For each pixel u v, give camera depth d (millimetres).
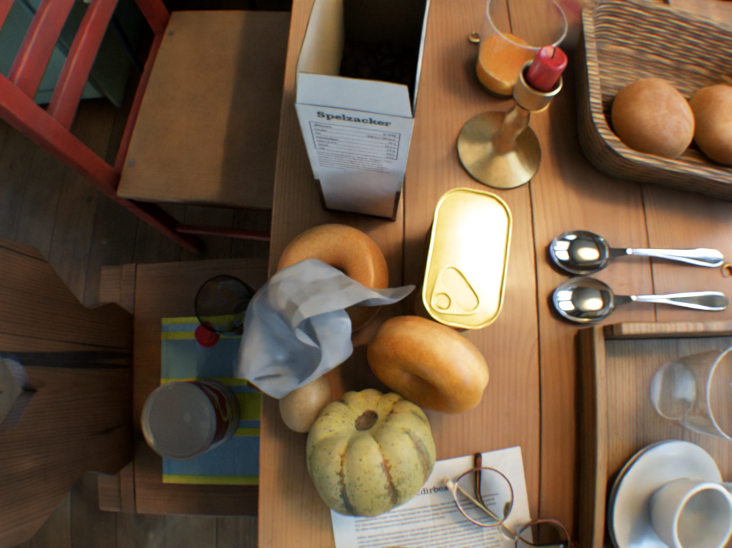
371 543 356
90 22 603
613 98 433
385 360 320
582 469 359
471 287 319
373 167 310
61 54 993
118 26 966
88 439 541
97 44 632
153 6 761
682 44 416
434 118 437
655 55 439
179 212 1215
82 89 620
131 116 795
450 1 469
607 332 354
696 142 411
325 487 294
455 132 433
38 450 439
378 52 369
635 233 409
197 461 649
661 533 295
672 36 411
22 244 443
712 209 414
